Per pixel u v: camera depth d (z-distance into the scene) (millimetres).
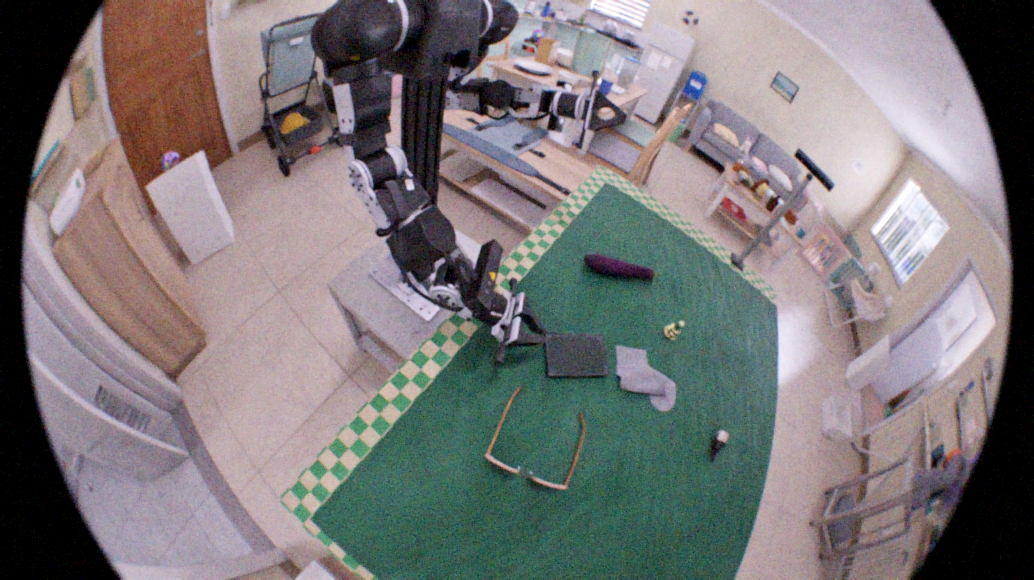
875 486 826
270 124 1586
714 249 976
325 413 987
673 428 548
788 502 1019
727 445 538
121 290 418
